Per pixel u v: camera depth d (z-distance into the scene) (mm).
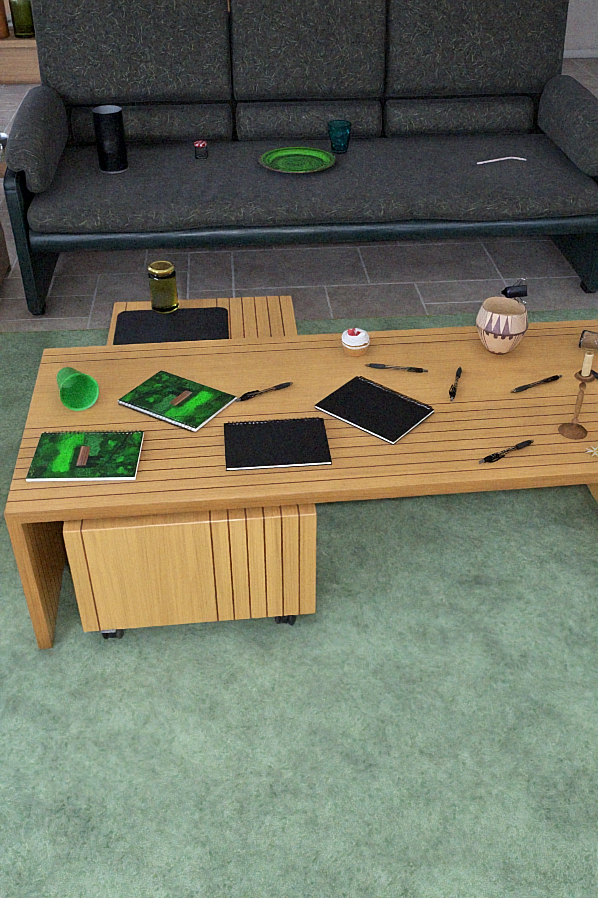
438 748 1688
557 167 3116
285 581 1823
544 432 1875
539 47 3226
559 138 3135
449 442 1846
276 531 1741
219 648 1878
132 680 1810
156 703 1767
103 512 1688
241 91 3213
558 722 1733
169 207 2851
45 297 3096
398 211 2902
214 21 3106
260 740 1696
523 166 3117
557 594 2007
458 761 1665
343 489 1722
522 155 3210
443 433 1871
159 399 1956
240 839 1535
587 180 3017
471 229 2973
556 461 1794
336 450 1823
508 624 1936
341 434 1868
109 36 3091
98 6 3053
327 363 2097
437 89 3268
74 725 1723
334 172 3068
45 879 1481
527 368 2080
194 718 1738
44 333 2950
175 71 3154
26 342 2906
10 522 1678
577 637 1907
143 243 2904
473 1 3145
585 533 2167
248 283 3280
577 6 5818
